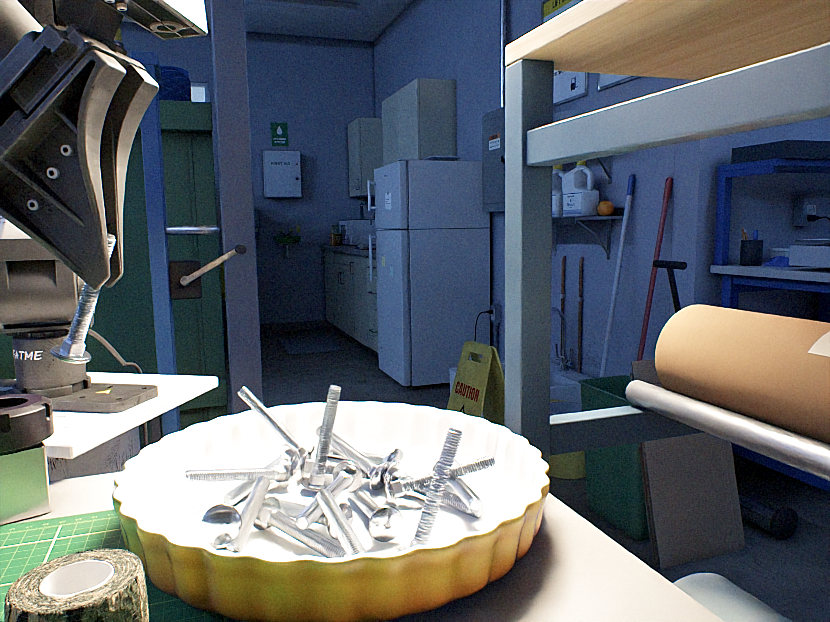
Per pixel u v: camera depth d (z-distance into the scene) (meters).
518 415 0.582
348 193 6.845
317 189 6.733
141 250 2.102
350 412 0.562
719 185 2.554
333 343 5.996
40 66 0.321
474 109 4.495
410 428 0.551
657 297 2.826
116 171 0.364
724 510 2.131
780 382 0.480
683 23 0.453
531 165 0.546
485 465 0.437
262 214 6.579
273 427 0.507
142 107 0.372
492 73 4.203
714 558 2.086
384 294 4.524
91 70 0.325
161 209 1.584
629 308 3.013
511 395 0.593
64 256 0.352
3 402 0.466
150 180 1.568
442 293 4.243
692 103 0.367
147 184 1.567
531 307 0.570
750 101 0.329
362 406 0.563
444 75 4.973
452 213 4.200
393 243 4.252
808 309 2.835
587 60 0.551
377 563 0.297
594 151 0.458
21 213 0.348
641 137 0.409
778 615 0.581
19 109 0.341
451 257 4.234
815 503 2.477
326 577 0.294
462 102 4.682
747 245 2.518
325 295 6.892
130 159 2.060
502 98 3.978
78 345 0.367
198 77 6.232
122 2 0.333
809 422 0.462
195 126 2.049
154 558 0.325
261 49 6.391
